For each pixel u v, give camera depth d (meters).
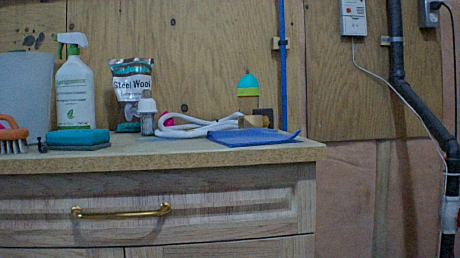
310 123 1.194
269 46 1.157
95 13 1.080
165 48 1.116
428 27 1.197
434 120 0.998
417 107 1.062
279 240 0.725
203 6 1.120
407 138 1.262
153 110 0.915
